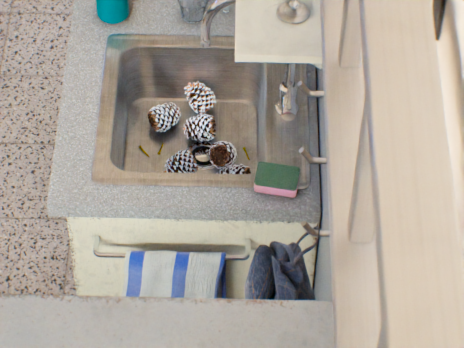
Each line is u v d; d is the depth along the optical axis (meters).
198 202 2.878
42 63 4.423
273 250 2.123
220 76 3.254
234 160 3.131
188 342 1.577
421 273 1.021
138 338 1.580
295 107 2.988
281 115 2.974
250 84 3.264
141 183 2.906
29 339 1.577
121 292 3.115
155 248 2.981
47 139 4.203
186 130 3.200
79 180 2.914
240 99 3.306
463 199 1.161
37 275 3.859
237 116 3.275
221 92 3.292
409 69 1.165
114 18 3.220
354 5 1.608
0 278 3.850
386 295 1.008
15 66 4.412
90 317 1.599
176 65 3.231
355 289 1.467
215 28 3.233
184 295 2.996
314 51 2.575
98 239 2.941
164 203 2.875
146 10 3.271
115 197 2.884
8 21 4.552
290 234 2.933
